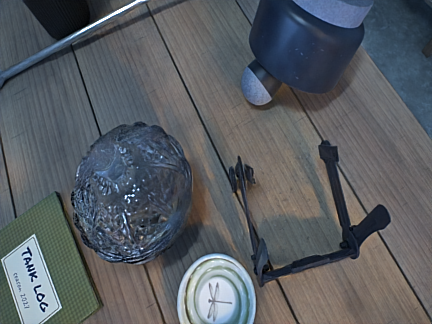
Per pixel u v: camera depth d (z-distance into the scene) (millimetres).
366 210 393
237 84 463
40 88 473
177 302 341
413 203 393
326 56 354
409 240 377
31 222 384
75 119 452
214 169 418
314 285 364
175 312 359
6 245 375
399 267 369
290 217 392
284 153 423
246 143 429
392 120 434
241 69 472
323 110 443
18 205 409
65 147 437
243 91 425
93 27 477
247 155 423
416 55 1506
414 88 1442
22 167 428
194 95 459
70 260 367
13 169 428
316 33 337
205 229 391
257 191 406
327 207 395
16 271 364
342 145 424
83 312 347
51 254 370
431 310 350
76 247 385
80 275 361
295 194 402
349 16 335
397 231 382
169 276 373
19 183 420
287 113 443
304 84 381
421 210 390
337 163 416
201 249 383
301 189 404
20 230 381
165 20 511
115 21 514
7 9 534
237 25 502
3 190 417
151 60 483
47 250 372
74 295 353
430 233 379
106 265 379
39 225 383
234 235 387
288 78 381
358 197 399
